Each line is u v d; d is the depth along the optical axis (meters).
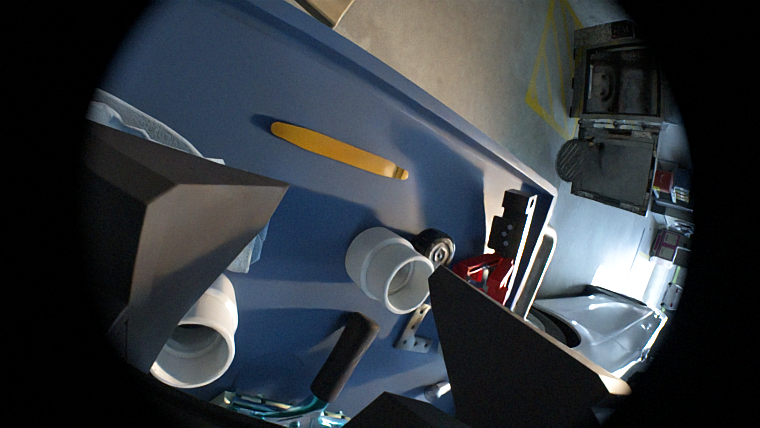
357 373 0.286
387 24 1.032
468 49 1.275
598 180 1.797
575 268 2.744
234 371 0.211
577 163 1.770
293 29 0.163
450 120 0.242
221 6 0.150
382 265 0.204
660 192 4.089
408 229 0.275
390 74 0.200
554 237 0.428
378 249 0.218
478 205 0.325
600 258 3.203
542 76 1.647
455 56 1.244
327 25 0.182
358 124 0.220
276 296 0.217
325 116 0.204
